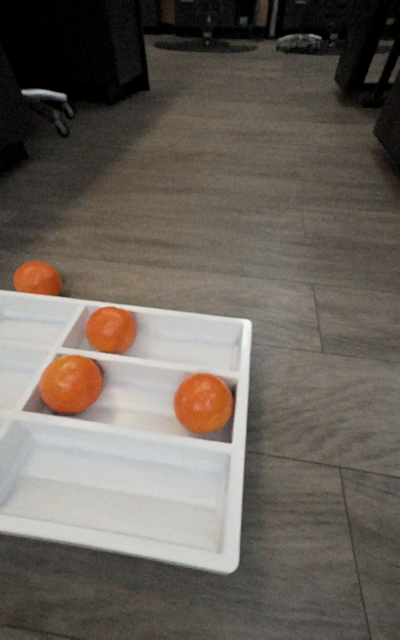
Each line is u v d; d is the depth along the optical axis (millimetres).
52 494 318
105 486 324
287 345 472
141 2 3936
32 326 482
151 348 455
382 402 406
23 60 1368
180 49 3148
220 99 1683
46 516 300
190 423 322
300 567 286
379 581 282
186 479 330
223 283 575
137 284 568
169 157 1045
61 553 290
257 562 287
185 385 334
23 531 258
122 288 560
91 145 1113
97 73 1440
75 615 263
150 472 334
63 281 571
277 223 739
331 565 288
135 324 430
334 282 583
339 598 273
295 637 257
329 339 482
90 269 598
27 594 272
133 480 328
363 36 1408
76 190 848
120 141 1154
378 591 278
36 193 828
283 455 356
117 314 403
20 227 703
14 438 329
